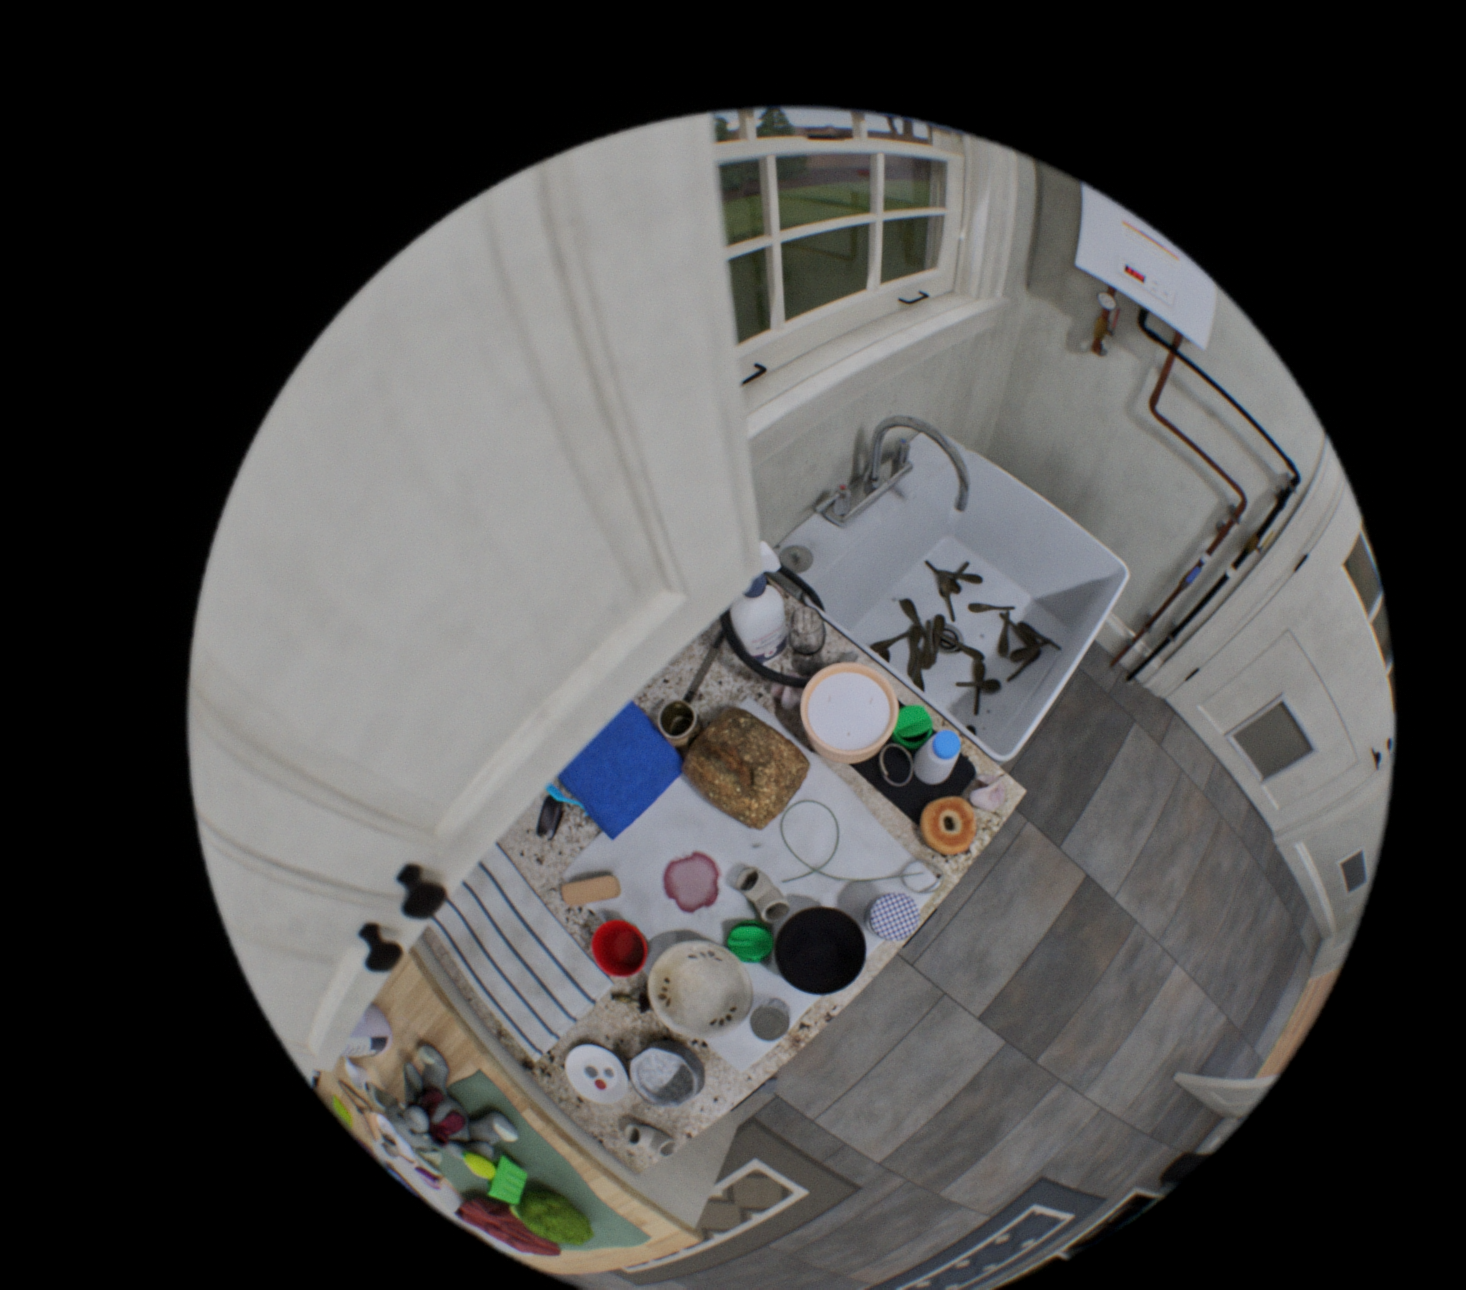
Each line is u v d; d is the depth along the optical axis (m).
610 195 0.100
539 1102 0.664
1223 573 1.241
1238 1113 0.887
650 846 0.847
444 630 0.203
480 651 0.230
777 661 0.947
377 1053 0.594
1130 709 1.864
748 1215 1.259
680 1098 0.682
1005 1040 1.491
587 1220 0.502
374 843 0.228
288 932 0.173
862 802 0.862
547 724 0.317
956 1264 1.054
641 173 0.096
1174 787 1.750
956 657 1.348
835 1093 1.461
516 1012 0.742
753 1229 1.228
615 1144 0.664
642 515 0.269
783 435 0.837
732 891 0.821
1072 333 1.064
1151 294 0.629
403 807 0.252
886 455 1.198
